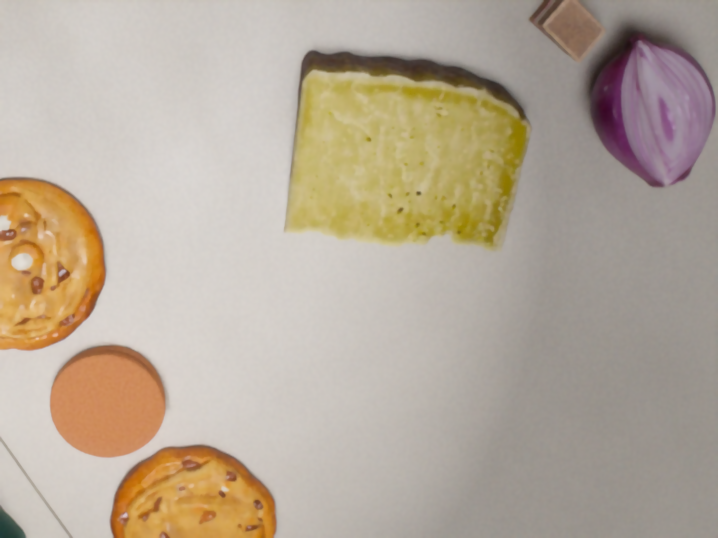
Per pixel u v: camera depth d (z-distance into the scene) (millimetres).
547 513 661
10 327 671
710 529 640
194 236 651
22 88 644
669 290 603
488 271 624
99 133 643
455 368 645
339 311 647
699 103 519
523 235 613
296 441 677
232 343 666
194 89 625
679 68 521
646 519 648
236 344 666
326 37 602
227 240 647
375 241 630
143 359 675
